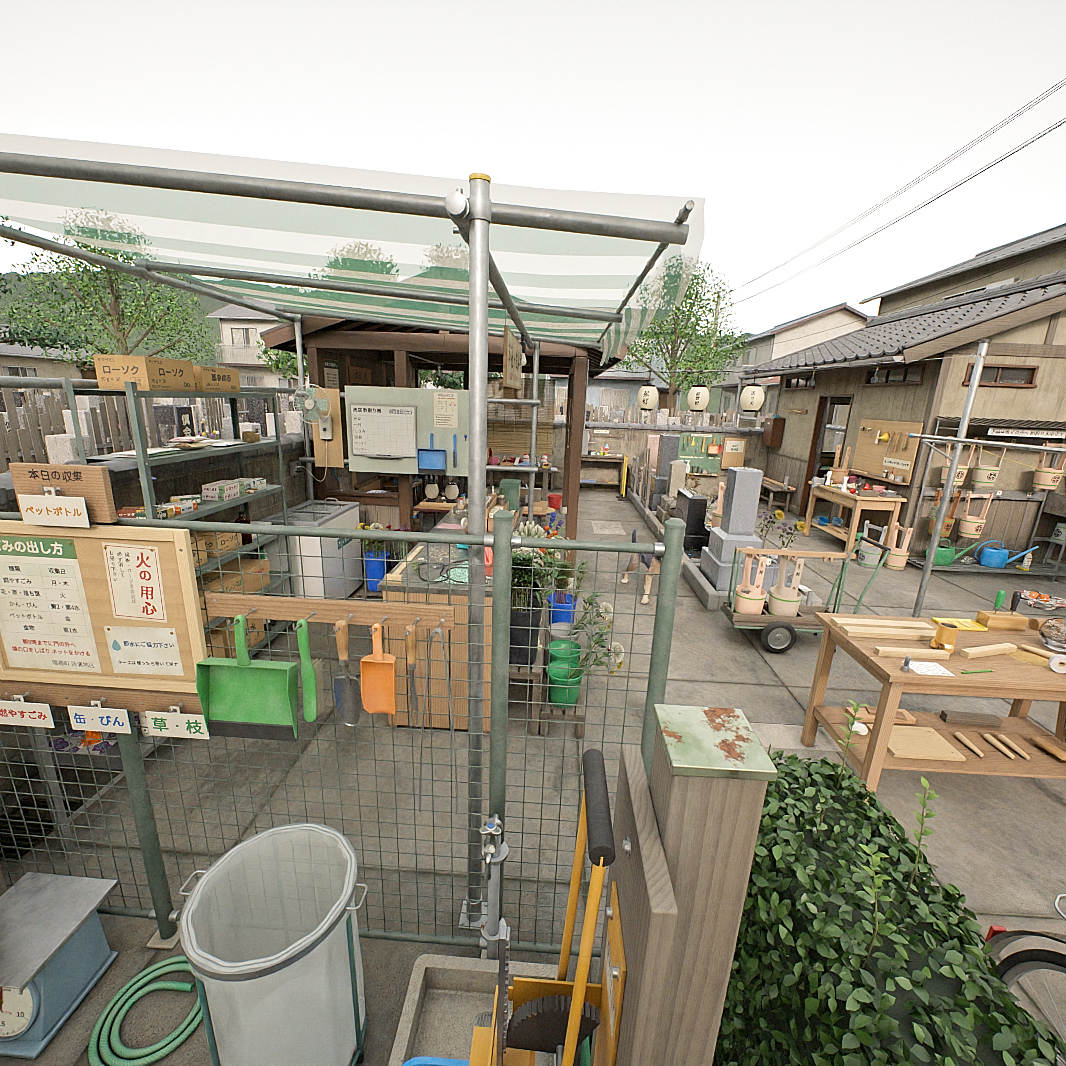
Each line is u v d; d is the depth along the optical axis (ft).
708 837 1.593
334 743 8.528
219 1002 4.842
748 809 1.558
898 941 2.439
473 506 4.437
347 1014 4.689
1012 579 18.489
